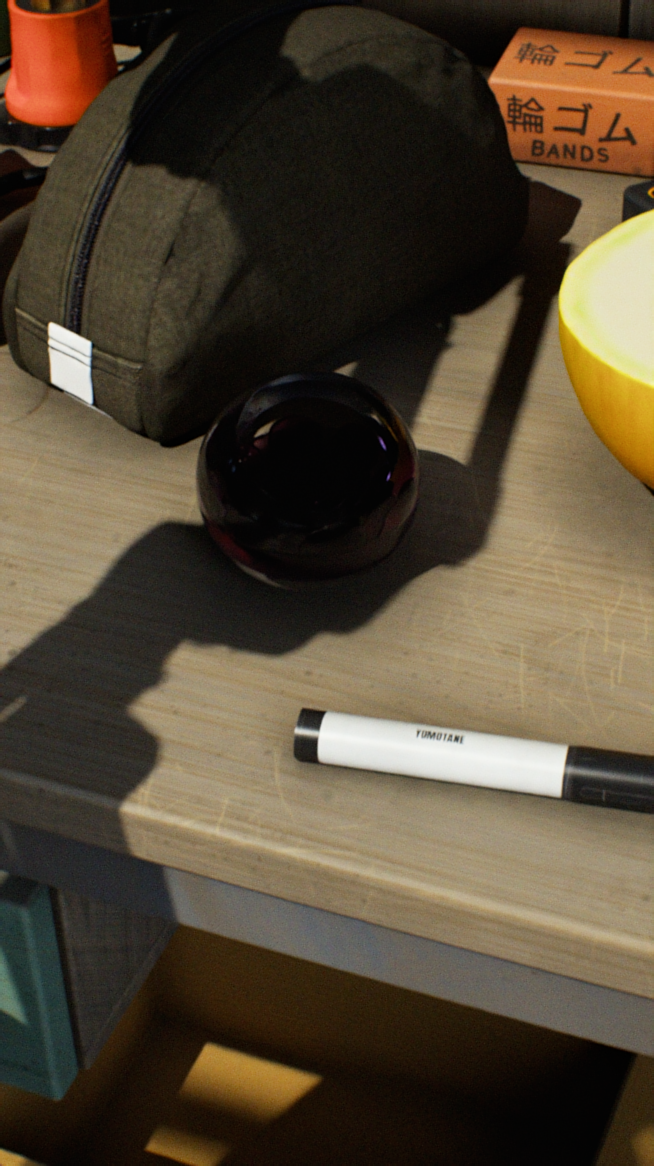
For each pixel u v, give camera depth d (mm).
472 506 770
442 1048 1293
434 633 710
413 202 835
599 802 633
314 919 658
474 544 751
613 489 777
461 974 647
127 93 789
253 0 819
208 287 773
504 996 645
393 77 803
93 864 685
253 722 674
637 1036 633
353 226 812
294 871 629
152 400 781
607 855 622
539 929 603
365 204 811
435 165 839
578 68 986
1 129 1024
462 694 683
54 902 732
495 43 1103
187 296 771
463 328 875
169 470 792
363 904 626
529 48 1007
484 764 636
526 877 615
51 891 729
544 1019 645
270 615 719
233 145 764
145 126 841
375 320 864
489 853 624
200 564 743
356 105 791
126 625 716
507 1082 1290
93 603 726
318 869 624
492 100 872
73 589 733
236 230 770
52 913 737
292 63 776
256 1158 1287
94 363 794
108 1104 1323
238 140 764
